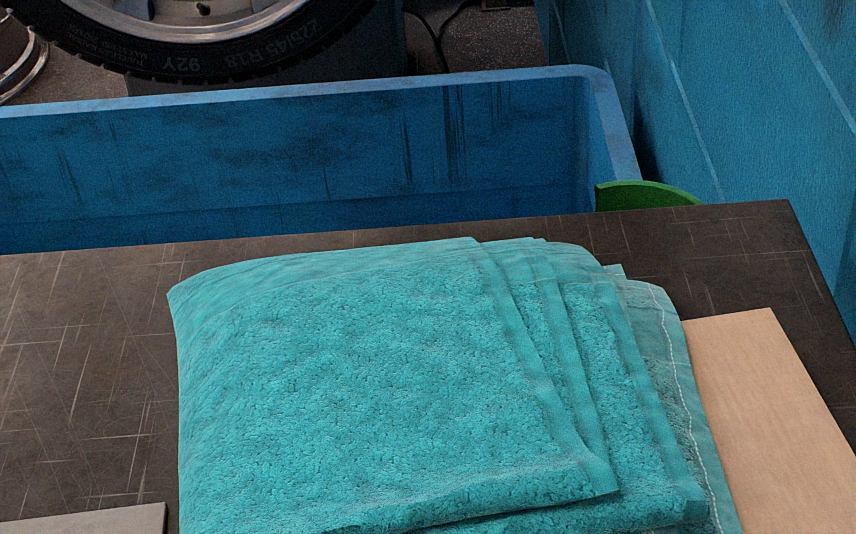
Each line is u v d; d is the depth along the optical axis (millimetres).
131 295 649
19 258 681
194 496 477
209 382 532
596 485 452
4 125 1369
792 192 778
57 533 519
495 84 1359
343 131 1393
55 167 1410
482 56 2510
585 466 456
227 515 461
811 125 728
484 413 495
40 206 1446
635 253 650
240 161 1415
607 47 1567
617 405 505
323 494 465
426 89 1360
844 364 575
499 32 2587
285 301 560
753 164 872
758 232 658
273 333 541
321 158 1417
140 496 538
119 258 675
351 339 535
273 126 1385
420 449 482
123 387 594
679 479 472
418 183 1446
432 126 1393
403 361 522
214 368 537
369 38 1978
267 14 1628
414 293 556
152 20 1636
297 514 455
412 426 492
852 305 675
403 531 447
